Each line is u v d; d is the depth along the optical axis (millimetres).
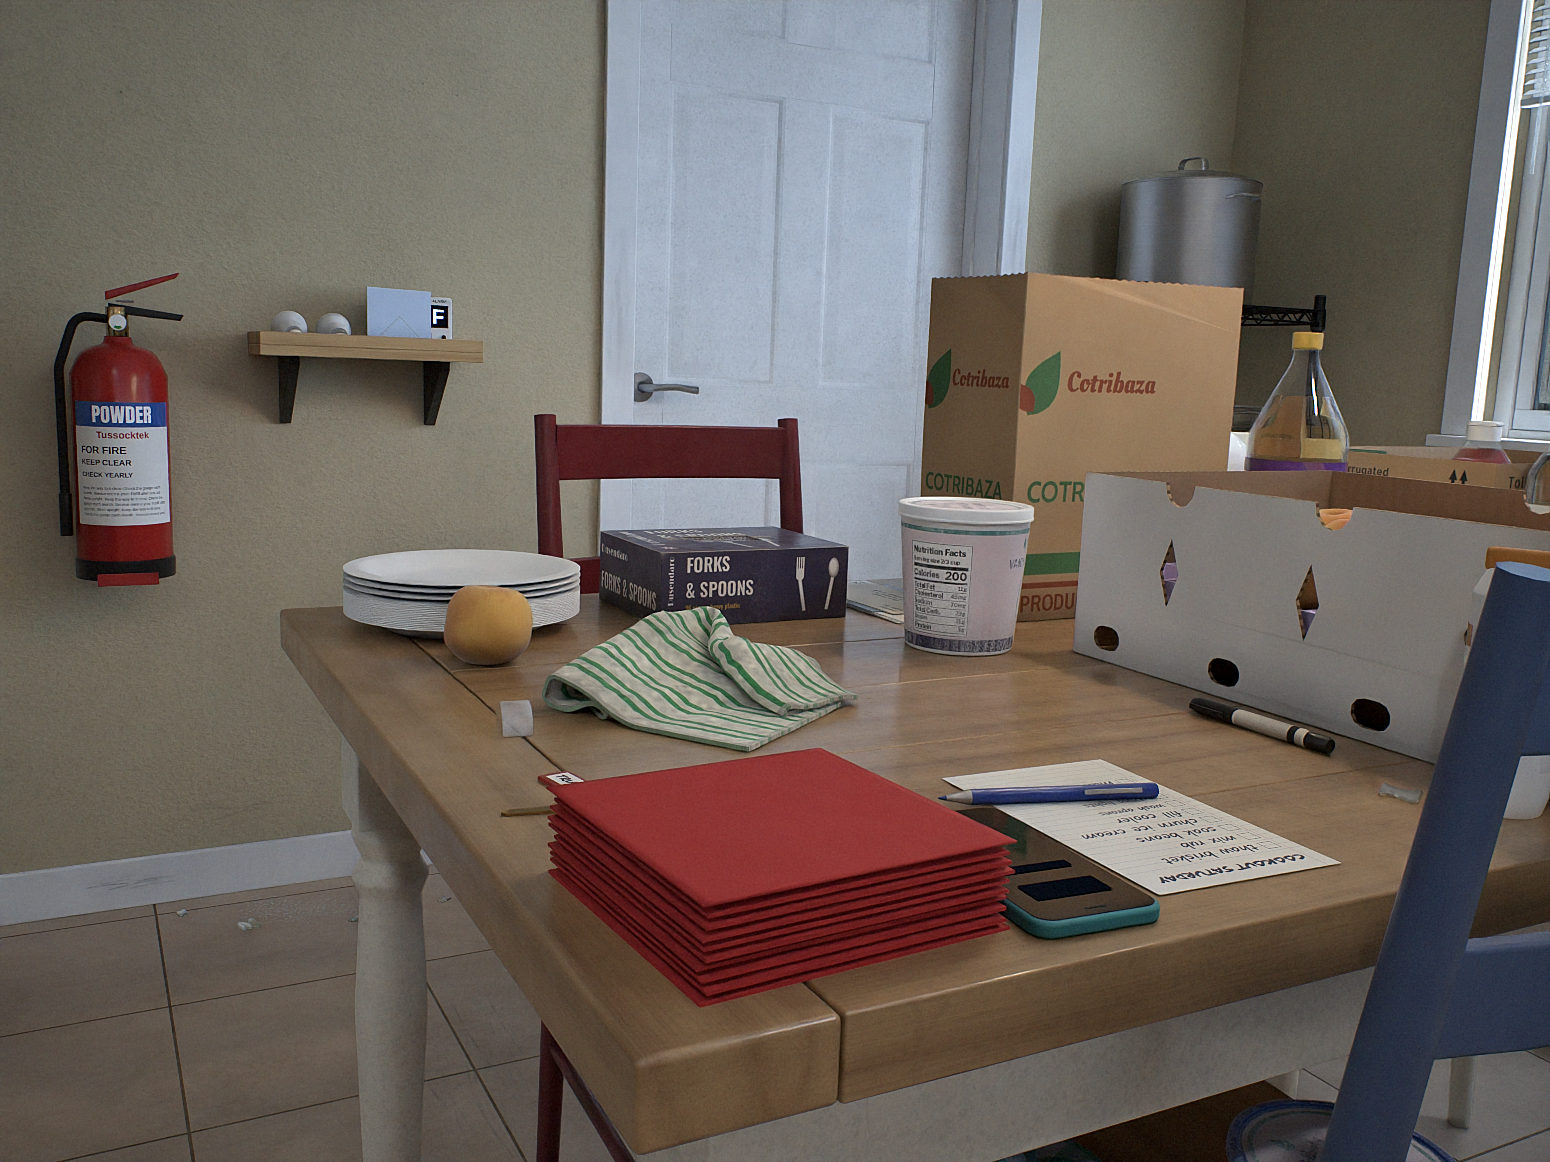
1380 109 3009
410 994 1328
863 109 3022
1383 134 3005
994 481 1387
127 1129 1742
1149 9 3200
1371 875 709
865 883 572
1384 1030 552
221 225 2332
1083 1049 677
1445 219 2878
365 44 2397
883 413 3168
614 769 842
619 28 2592
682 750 888
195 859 2459
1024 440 1357
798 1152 583
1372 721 997
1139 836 751
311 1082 1866
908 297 3158
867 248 3083
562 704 980
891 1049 548
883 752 901
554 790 661
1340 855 737
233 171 2328
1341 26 3092
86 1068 1884
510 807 764
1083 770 873
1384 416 3028
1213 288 1446
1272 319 3027
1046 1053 665
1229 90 3354
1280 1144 860
